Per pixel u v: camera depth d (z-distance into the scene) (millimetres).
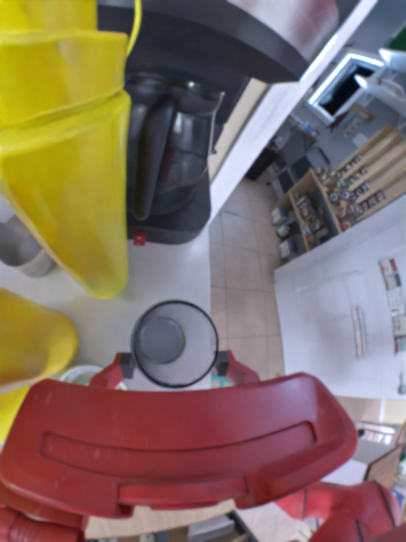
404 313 478
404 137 467
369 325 672
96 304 199
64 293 188
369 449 557
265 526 601
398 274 498
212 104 112
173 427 68
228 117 211
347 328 810
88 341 182
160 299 229
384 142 602
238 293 1353
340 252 917
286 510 142
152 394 88
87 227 73
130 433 62
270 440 61
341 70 719
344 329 829
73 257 89
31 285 173
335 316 908
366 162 824
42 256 155
